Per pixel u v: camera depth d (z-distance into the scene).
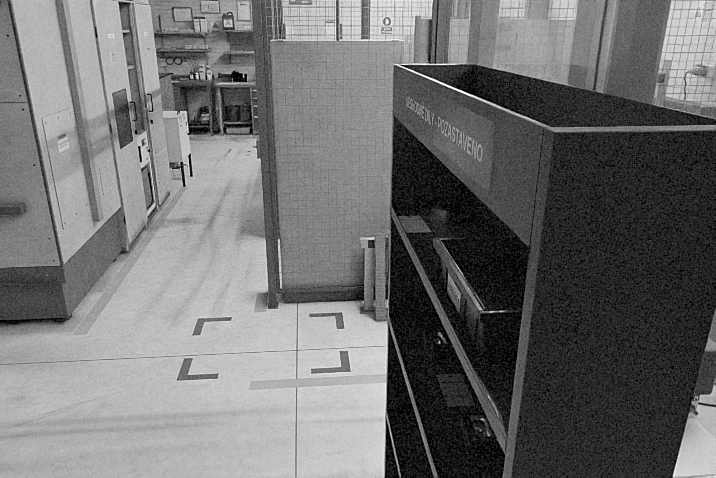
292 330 3.584
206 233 5.241
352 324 3.657
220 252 4.806
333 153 3.558
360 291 3.951
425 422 1.172
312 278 3.881
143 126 5.479
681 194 0.534
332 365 3.217
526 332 0.581
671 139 0.514
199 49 9.677
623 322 0.579
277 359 3.273
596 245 0.545
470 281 1.050
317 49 3.331
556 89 0.927
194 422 2.754
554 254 0.544
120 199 4.616
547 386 0.599
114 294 4.055
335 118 3.483
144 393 2.969
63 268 3.494
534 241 0.553
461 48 3.449
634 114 0.711
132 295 4.041
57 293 3.573
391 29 10.017
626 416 0.623
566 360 0.589
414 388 1.281
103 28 4.286
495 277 1.067
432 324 1.555
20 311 3.593
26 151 3.222
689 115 0.610
